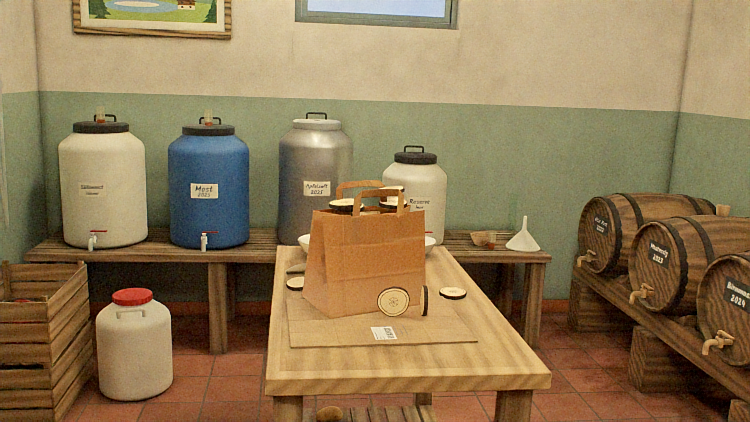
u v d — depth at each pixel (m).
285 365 1.331
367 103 3.563
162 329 2.734
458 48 3.558
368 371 1.318
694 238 2.696
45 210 3.459
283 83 3.486
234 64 3.435
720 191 3.411
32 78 3.257
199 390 2.835
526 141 3.718
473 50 3.570
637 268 3.019
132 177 3.115
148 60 3.378
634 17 3.637
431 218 3.291
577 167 3.788
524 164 3.746
